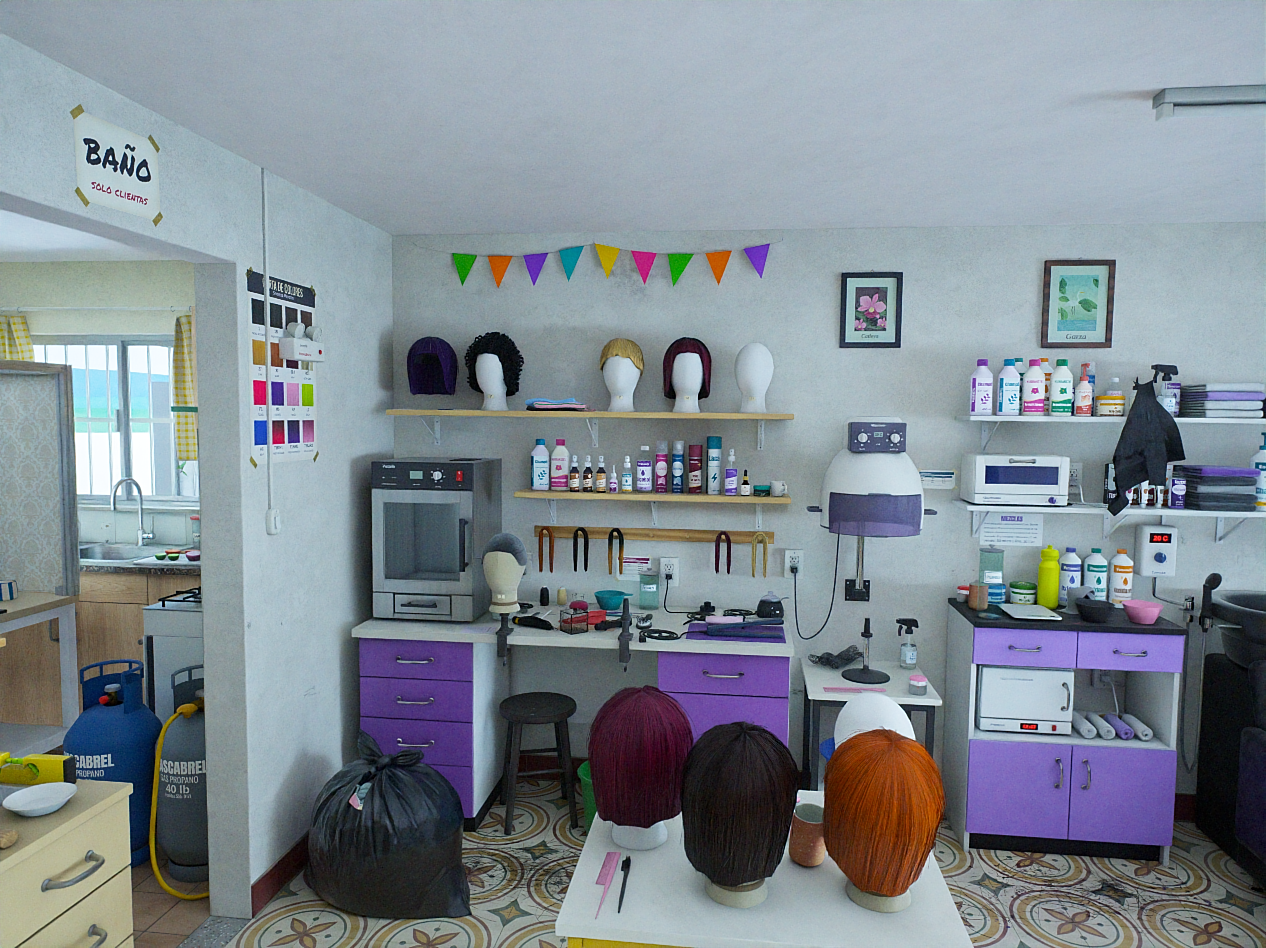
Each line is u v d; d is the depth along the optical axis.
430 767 2.947
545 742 3.748
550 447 3.651
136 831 2.970
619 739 1.611
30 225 3.557
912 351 3.440
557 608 3.559
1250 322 3.279
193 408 2.703
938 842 3.243
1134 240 3.309
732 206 3.106
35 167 1.827
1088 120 2.176
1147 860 3.124
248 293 2.618
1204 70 1.859
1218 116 1.973
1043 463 3.191
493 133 2.327
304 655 3.002
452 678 3.186
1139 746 3.070
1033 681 3.150
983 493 3.244
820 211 3.167
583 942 1.439
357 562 3.404
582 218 3.322
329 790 2.813
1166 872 3.045
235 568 2.627
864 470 3.053
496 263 3.609
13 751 3.424
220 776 2.683
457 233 3.623
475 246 3.630
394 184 2.857
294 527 2.918
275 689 2.818
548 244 3.591
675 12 1.618
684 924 1.423
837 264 3.452
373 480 3.270
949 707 3.429
